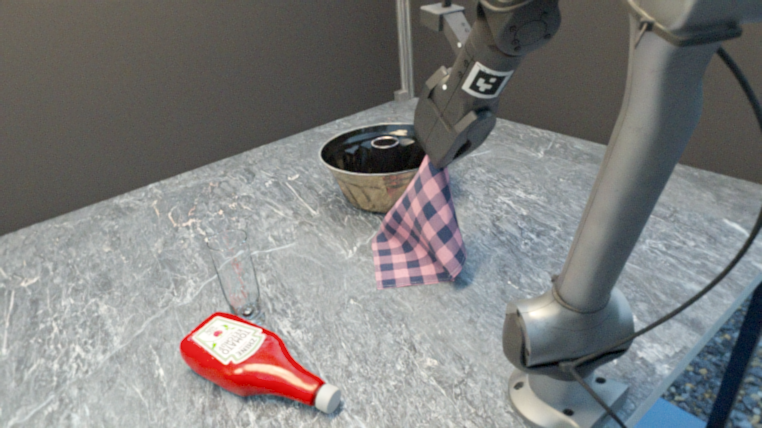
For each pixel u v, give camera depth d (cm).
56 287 84.4
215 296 78.7
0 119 94.8
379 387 60.7
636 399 56.2
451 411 56.9
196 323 73.6
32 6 92.2
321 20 129.8
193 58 113.1
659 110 30.7
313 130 138.1
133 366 67.2
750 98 33.5
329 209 99.4
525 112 126.8
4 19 90.3
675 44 26.0
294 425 57.1
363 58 142.0
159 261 88.6
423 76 149.3
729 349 167.0
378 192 90.9
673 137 31.9
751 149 92.3
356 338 68.1
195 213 102.7
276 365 59.8
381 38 143.6
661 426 120.2
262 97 126.7
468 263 80.4
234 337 63.3
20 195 101.0
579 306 46.0
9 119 95.7
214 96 119.0
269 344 62.3
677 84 29.1
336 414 57.9
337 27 133.4
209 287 80.8
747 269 73.4
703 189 93.7
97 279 85.4
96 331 73.9
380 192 90.8
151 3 104.1
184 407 60.6
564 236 84.5
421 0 138.8
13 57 92.9
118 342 71.5
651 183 34.8
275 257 86.5
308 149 126.7
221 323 65.4
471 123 60.9
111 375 66.2
